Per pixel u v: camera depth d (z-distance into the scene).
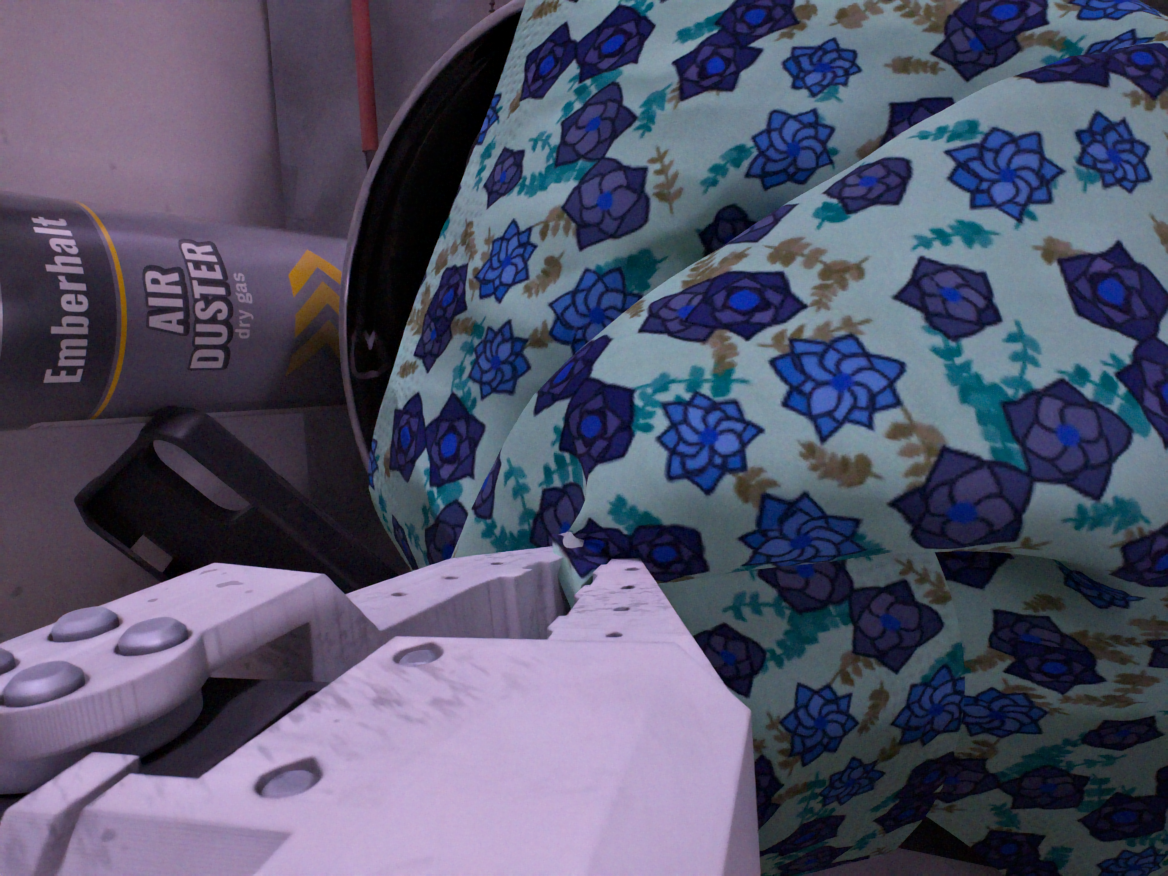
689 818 0.058
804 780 0.166
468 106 0.243
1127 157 0.138
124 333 0.238
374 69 0.338
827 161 0.167
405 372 0.203
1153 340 0.130
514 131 0.198
